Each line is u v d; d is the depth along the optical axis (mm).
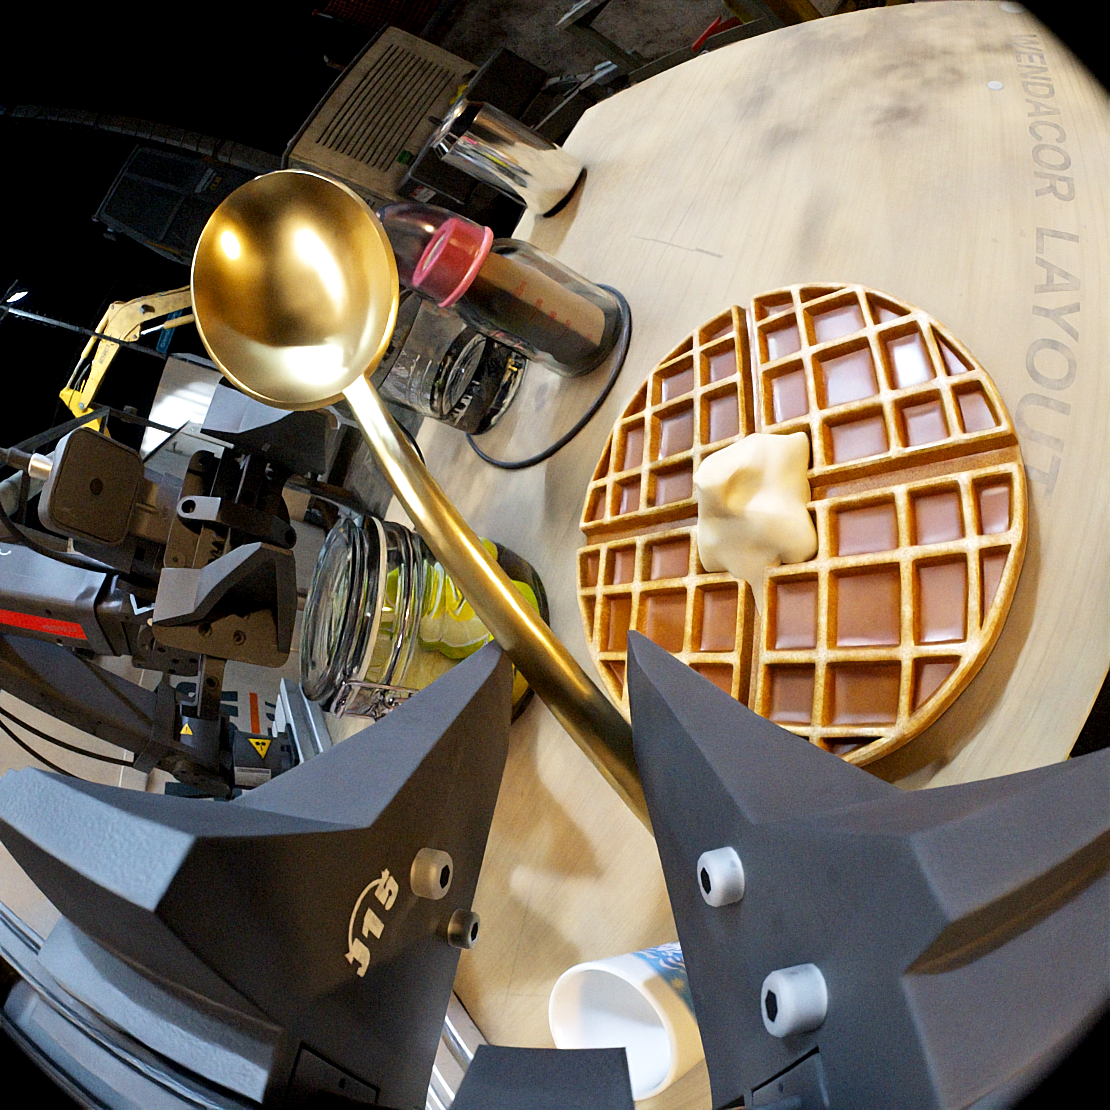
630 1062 98
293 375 107
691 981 53
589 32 742
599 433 263
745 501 146
